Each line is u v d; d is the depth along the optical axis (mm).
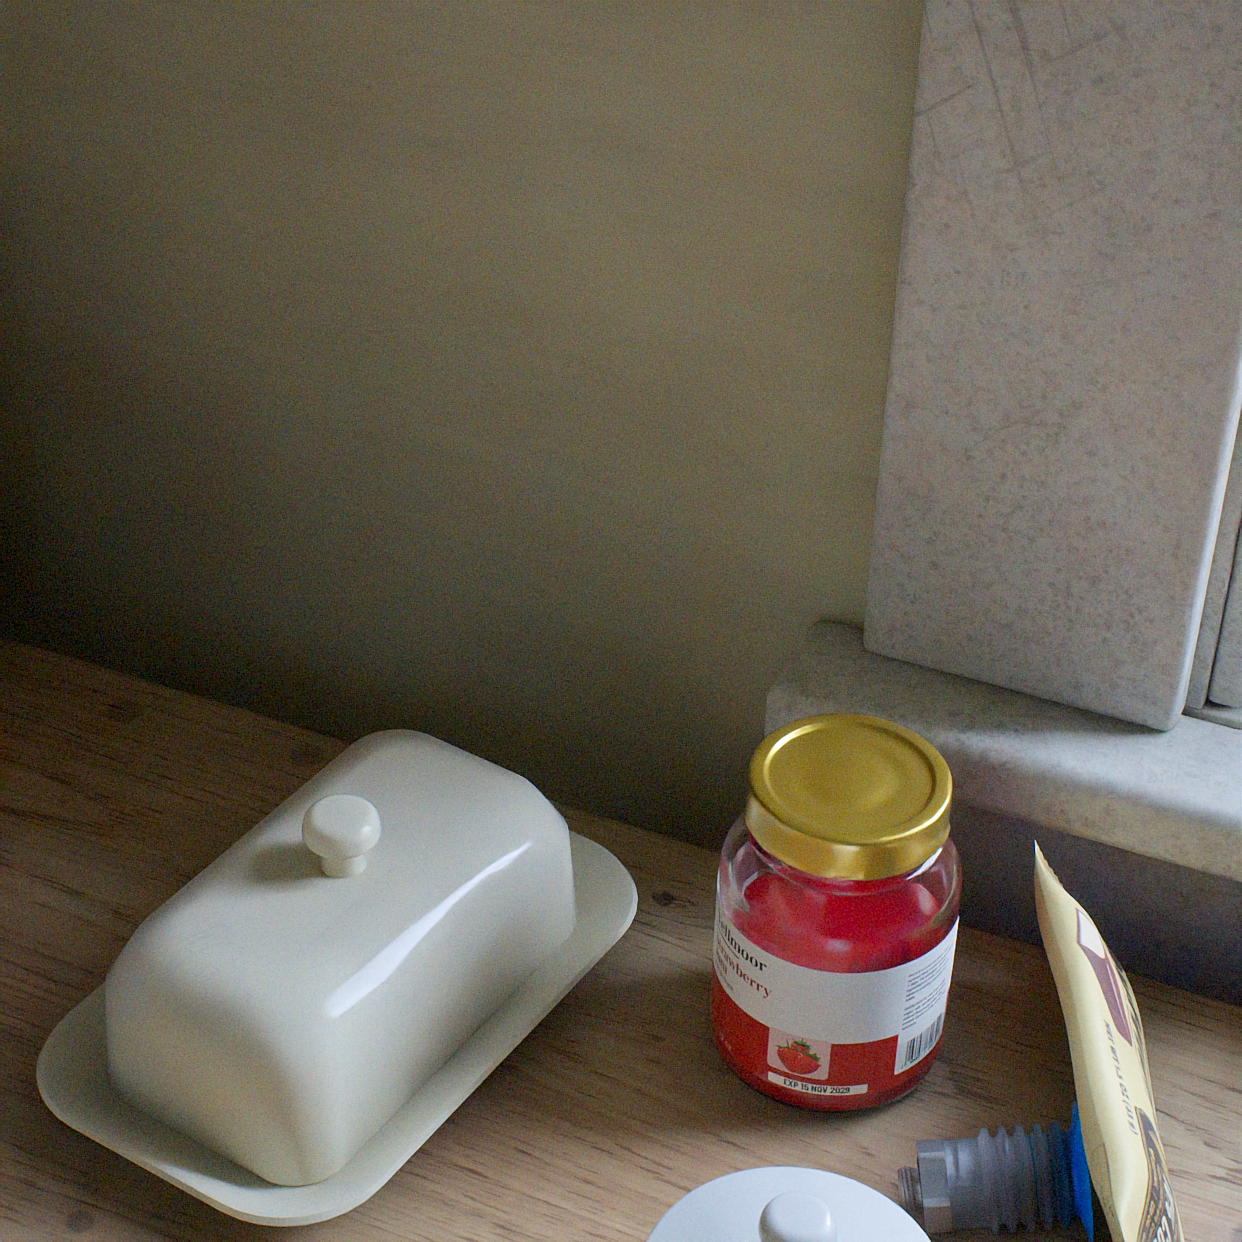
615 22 813
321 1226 778
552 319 884
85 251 948
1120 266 771
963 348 806
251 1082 763
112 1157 797
